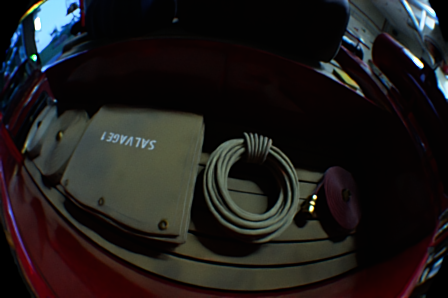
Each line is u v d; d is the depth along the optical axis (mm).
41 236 58
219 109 628
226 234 400
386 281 84
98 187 306
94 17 362
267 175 542
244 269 354
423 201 154
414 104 322
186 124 476
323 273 343
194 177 409
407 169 278
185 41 428
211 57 467
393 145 376
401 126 326
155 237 297
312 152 644
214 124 645
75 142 397
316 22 393
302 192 517
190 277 322
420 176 195
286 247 399
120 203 303
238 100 586
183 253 359
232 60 469
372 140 523
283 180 465
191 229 394
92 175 319
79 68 459
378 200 426
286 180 447
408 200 243
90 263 139
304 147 647
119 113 469
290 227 429
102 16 374
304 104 552
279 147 624
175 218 318
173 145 425
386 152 419
